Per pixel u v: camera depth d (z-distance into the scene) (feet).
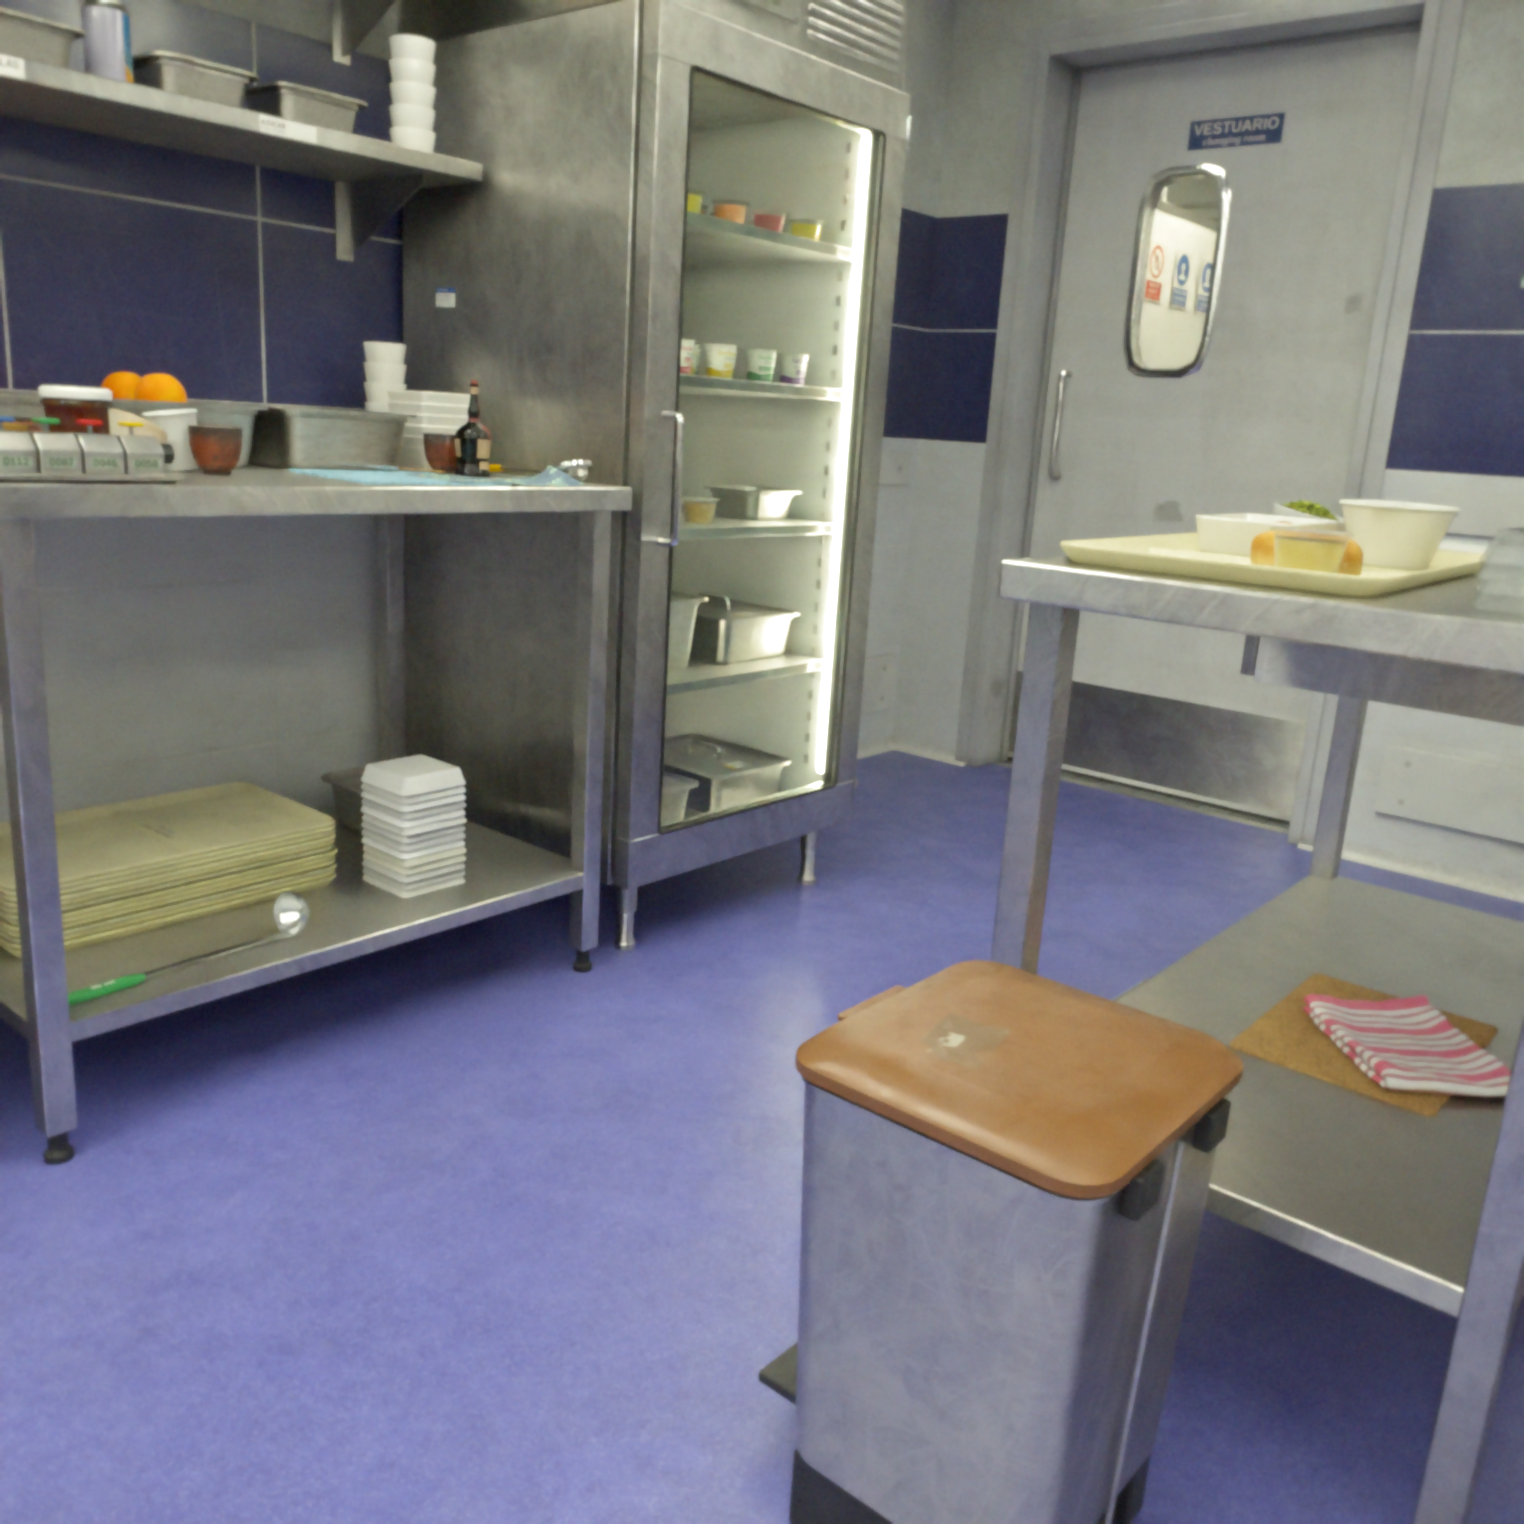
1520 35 9.762
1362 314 11.238
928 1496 3.697
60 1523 3.984
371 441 7.493
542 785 8.508
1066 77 12.373
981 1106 3.423
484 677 8.732
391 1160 5.994
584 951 8.115
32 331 7.112
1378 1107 4.973
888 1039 3.744
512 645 8.494
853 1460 3.869
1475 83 9.991
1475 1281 3.868
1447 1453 3.996
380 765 7.464
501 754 8.737
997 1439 3.494
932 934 9.093
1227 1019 5.663
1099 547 4.357
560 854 8.493
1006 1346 3.418
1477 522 10.378
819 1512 4.039
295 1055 6.894
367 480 6.424
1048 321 12.988
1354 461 10.907
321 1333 4.860
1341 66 11.060
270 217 7.979
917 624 13.988
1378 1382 4.941
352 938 6.780
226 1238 5.371
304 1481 4.193
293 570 8.568
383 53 8.318
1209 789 12.730
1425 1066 5.217
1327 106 11.175
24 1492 4.087
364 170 7.779
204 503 5.608
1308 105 11.269
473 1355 4.795
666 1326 5.010
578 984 7.956
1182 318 19.854
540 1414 4.532
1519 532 10.201
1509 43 9.814
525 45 7.610
